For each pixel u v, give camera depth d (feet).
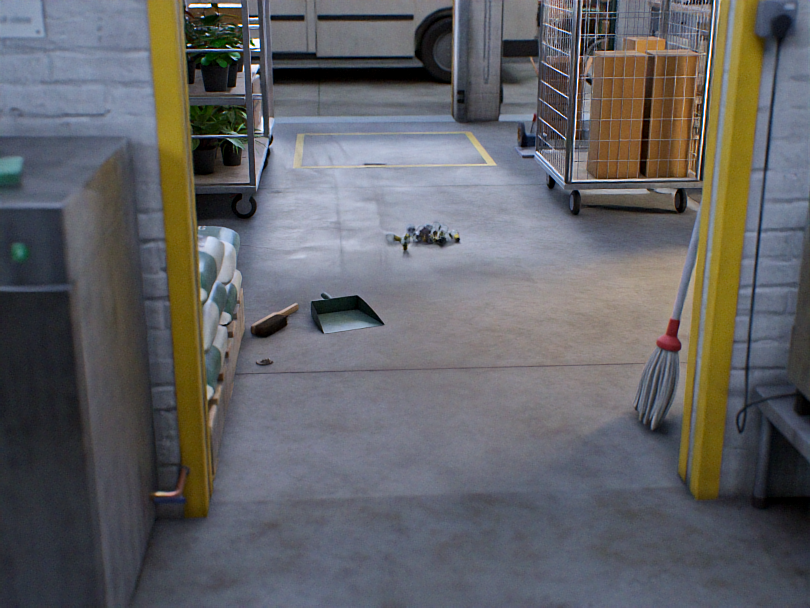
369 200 19.113
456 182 20.546
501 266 15.235
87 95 7.525
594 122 17.891
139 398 7.628
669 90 17.548
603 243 16.397
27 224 5.567
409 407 10.620
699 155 17.681
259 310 13.409
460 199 19.193
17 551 6.145
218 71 17.123
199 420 8.337
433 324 12.924
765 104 7.890
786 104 7.902
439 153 23.353
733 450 8.763
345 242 16.444
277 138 25.096
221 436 9.845
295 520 8.551
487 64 26.020
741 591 7.640
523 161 22.505
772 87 7.678
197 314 8.334
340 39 33.834
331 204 18.819
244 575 7.815
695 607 7.454
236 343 11.608
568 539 8.286
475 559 8.015
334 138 25.112
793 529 8.444
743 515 8.643
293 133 25.753
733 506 8.779
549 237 16.729
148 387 8.010
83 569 6.211
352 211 18.333
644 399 10.105
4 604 6.244
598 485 9.106
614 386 11.129
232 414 10.463
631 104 17.533
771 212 8.152
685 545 8.212
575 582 7.734
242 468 9.393
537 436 10.002
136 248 7.642
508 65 39.830
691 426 8.978
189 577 7.792
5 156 6.782
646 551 8.128
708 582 7.743
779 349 8.511
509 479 9.203
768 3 7.529
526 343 12.316
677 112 17.659
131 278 7.423
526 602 7.499
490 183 20.462
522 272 14.959
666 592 7.622
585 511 8.692
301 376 11.376
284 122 27.282
